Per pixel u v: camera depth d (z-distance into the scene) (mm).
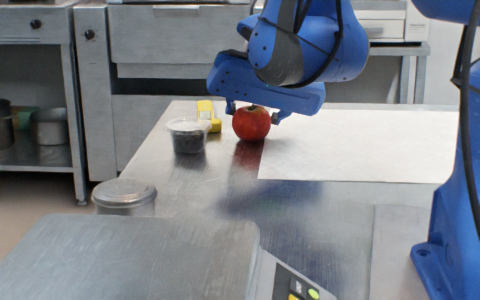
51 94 3784
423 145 1203
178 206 987
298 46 945
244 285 578
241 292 568
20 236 2863
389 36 2898
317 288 695
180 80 3557
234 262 615
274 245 873
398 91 3568
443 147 1192
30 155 3229
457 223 725
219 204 991
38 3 2875
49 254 633
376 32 2872
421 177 1070
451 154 1160
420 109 1405
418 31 2879
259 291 623
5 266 613
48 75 3748
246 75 1150
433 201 799
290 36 939
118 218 702
